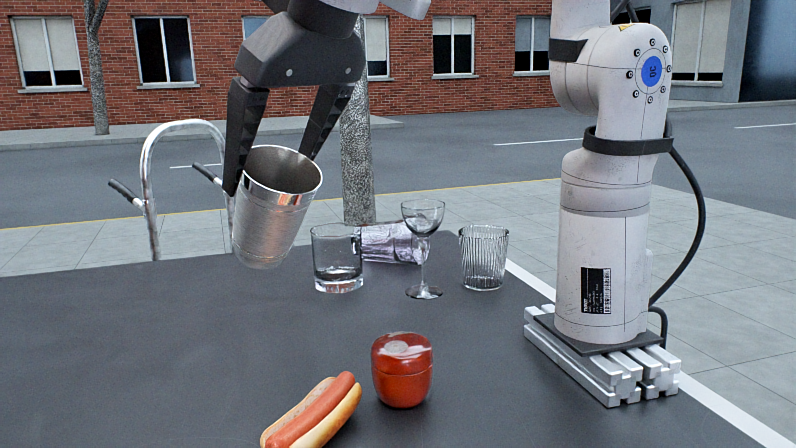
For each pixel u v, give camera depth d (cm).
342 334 78.1
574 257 62.8
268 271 103.5
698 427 56.3
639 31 55.2
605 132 57.0
